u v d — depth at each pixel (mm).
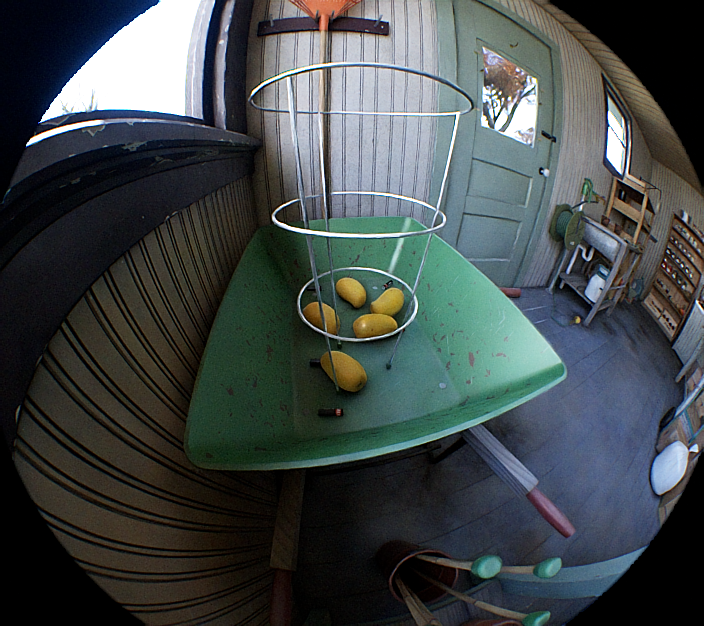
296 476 338
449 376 491
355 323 550
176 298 297
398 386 480
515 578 170
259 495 447
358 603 291
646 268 1495
